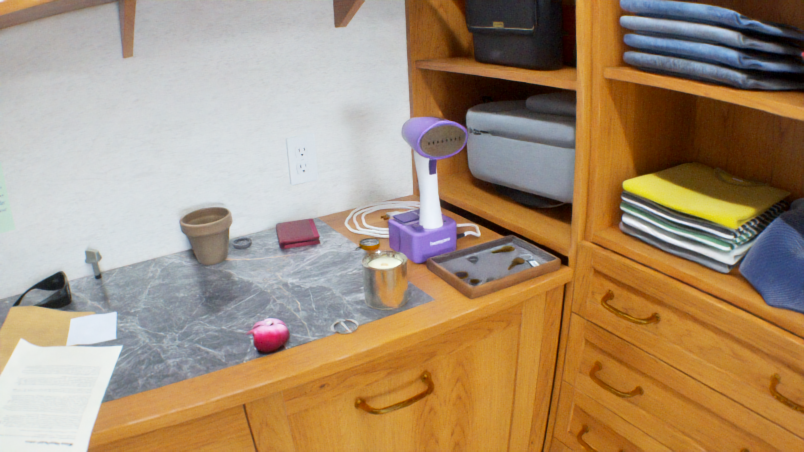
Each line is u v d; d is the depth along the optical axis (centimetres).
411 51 133.7
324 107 128.8
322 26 122.1
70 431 62.5
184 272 109.6
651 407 92.1
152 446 70.4
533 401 113.7
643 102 97.5
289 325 89.7
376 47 130.8
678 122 106.3
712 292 78.0
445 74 140.8
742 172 102.2
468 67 117.8
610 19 86.5
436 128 98.3
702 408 81.2
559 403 114.8
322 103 128.3
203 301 97.9
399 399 93.4
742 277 78.6
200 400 71.2
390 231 114.0
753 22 65.1
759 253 74.9
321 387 82.9
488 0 112.8
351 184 138.9
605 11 85.3
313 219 134.6
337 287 101.5
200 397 71.9
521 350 105.5
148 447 70.0
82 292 101.7
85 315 91.9
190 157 115.7
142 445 69.4
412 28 131.8
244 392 73.9
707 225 80.0
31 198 98.2
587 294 101.4
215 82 113.5
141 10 99.6
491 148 124.7
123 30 89.6
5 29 84.2
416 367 92.0
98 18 95.1
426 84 138.8
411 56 134.1
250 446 79.3
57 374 73.9
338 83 128.7
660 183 94.3
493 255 109.4
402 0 130.2
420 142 97.6
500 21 111.4
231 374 77.2
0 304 96.1
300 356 81.4
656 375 89.1
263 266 111.1
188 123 113.1
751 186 93.8
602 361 102.0
